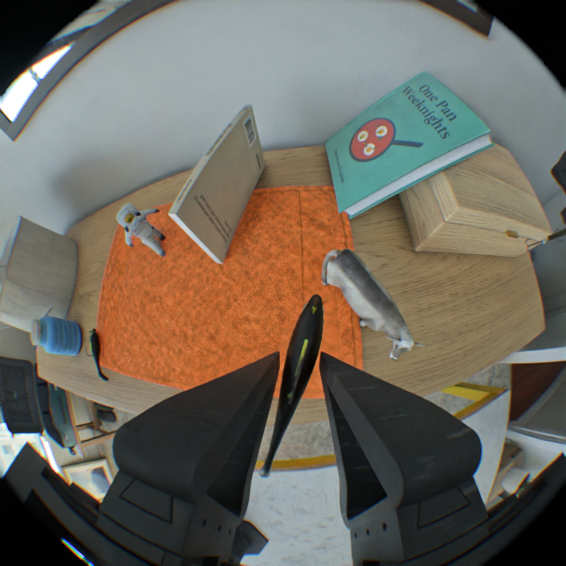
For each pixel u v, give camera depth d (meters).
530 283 0.231
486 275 0.250
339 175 0.284
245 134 0.229
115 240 0.327
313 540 0.213
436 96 0.136
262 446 0.915
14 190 0.155
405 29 0.094
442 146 0.147
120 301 0.289
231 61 0.181
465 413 0.289
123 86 0.152
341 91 0.254
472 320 0.236
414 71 0.177
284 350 0.250
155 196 0.349
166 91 0.202
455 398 0.864
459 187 0.164
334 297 0.262
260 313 0.265
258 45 0.159
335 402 0.071
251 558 0.190
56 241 0.273
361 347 0.243
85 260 0.333
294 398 0.076
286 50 0.173
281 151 0.346
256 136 0.260
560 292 0.399
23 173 0.146
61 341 0.223
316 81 0.235
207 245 0.235
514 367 0.820
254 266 0.282
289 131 0.348
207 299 0.276
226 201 0.247
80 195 0.337
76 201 0.347
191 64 0.167
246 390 0.054
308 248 0.282
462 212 0.164
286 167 0.332
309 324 0.090
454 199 0.162
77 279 0.323
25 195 0.202
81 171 0.273
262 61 0.190
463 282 0.253
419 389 0.222
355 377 0.062
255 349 0.253
